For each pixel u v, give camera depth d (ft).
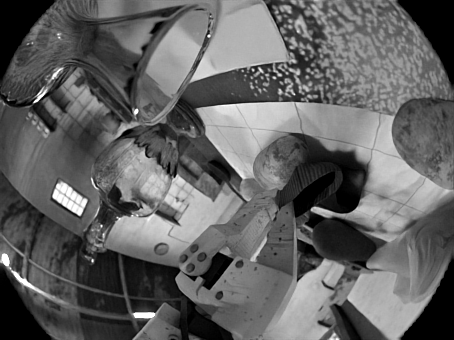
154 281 7.025
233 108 0.435
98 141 4.791
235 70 0.301
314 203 0.278
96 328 1.656
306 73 0.209
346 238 0.477
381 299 0.455
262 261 0.231
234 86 0.353
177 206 8.407
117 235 6.182
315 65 0.183
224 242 0.277
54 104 2.641
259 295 0.166
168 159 0.562
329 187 0.279
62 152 3.663
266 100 0.335
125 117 4.280
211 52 0.275
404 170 0.169
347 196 0.403
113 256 6.049
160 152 0.529
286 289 0.168
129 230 6.644
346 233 0.490
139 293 5.327
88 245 0.439
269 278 0.183
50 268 1.954
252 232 0.335
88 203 4.921
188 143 6.301
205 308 0.191
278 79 0.260
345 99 0.195
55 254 2.694
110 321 2.535
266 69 0.255
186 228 9.285
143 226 7.192
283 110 0.324
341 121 0.237
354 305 0.903
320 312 4.138
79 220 4.614
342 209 0.386
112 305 3.394
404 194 0.198
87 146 4.476
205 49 0.260
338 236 0.505
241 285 0.192
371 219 0.401
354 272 3.661
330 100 0.222
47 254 2.245
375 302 0.516
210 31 0.210
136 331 2.855
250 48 0.221
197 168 6.685
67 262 3.087
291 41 0.169
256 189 0.825
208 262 0.250
